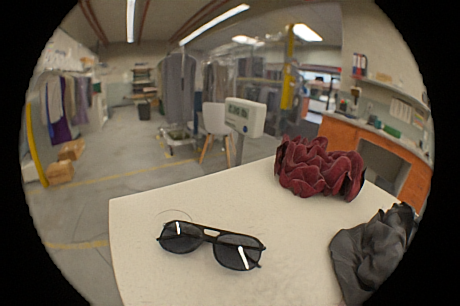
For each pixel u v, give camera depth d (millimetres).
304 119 5623
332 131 1526
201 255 164
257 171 359
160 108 2426
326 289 105
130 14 2275
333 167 268
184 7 2883
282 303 102
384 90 1195
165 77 1902
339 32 2330
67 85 1294
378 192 268
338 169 259
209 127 1858
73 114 1543
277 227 211
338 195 275
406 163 902
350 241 150
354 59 1286
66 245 580
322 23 2242
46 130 1164
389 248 73
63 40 1079
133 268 127
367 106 1484
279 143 2979
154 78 6581
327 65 3779
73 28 1746
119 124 3588
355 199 257
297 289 116
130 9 2025
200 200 259
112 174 1625
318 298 96
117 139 2649
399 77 909
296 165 305
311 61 4197
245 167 373
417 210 511
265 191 292
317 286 113
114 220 187
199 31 4289
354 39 1314
